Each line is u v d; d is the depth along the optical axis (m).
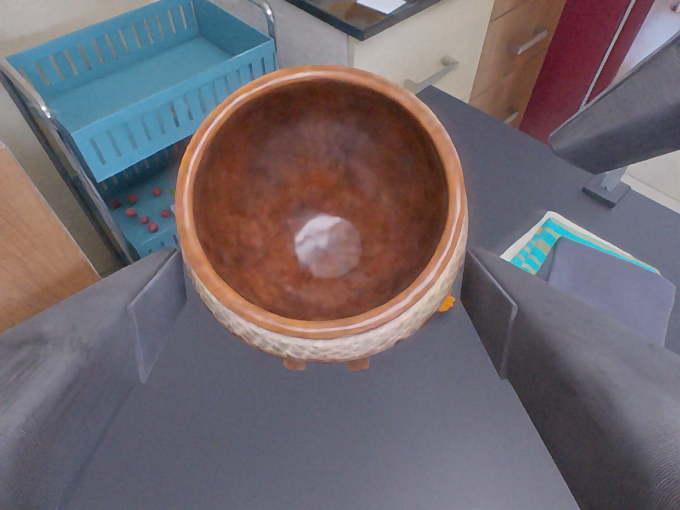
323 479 0.546
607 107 0.090
